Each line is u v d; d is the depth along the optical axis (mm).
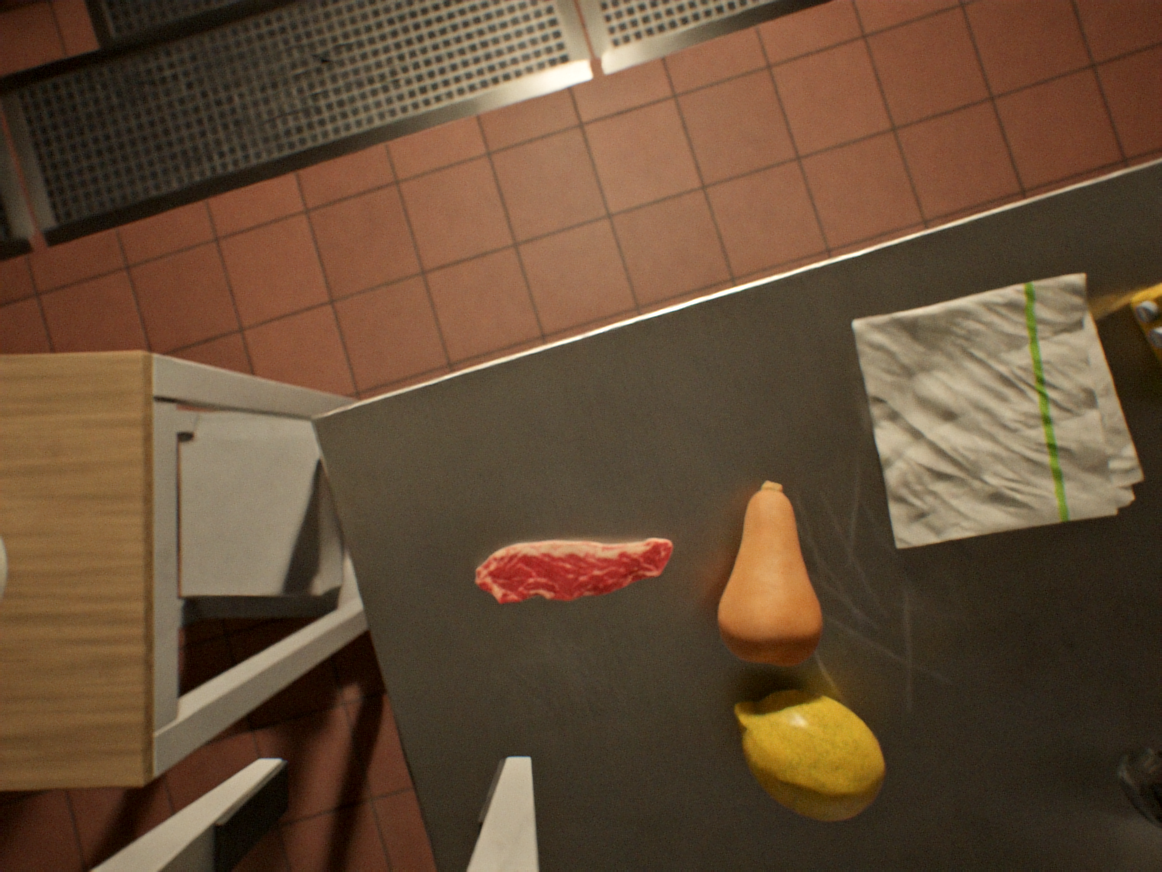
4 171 1490
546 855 509
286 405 915
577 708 511
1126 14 1397
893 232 1404
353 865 1411
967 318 501
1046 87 1399
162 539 657
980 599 500
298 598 1283
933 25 1414
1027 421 499
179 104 1482
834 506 507
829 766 433
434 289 1443
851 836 499
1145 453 499
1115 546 497
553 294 1431
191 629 1443
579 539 515
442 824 513
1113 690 494
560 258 1433
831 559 506
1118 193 506
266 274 1461
